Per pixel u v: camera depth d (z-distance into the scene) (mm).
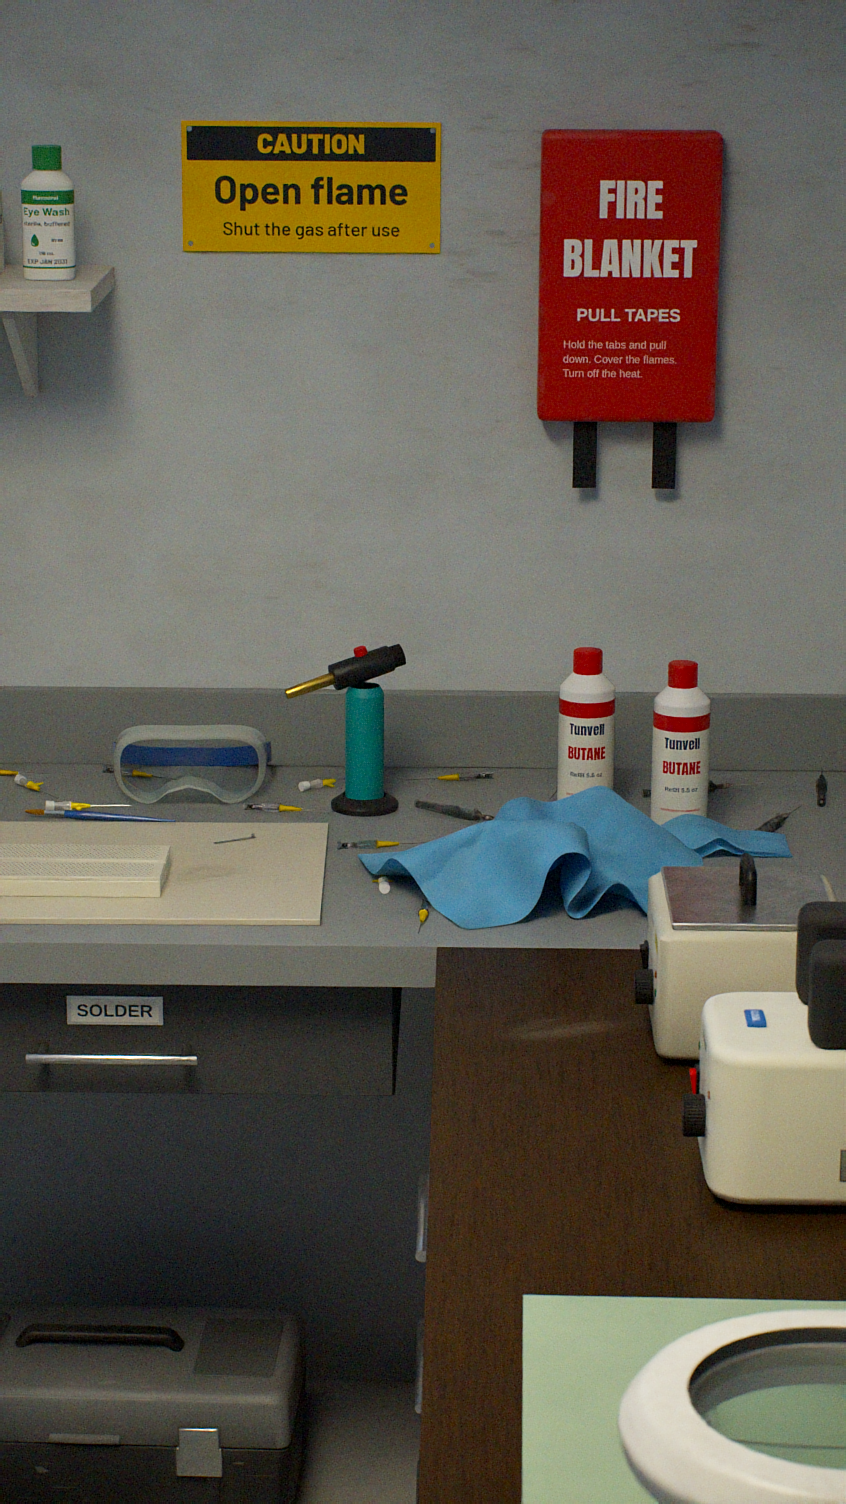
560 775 3111
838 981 2156
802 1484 1254
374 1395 3448
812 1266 2116
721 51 3131
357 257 3189
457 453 3241
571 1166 2279
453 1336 2011
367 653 3122
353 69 3140
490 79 3141
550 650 3295
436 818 3129
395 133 3152
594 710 3077
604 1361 1969
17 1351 3146
